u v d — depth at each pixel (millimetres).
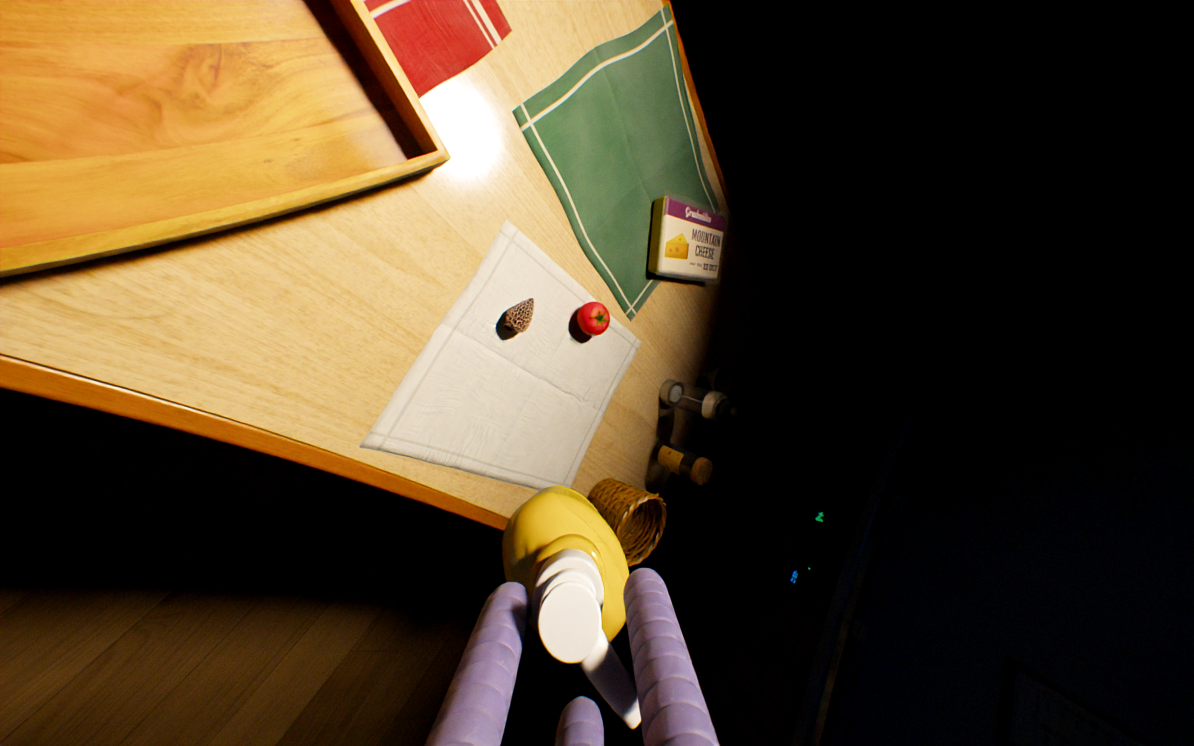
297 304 377
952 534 2266
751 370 2656
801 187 2567
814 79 2360
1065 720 1830
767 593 1967
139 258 322
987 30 2002
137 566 894
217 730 1054
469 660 103
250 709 1083
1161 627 1868
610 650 114
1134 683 1823
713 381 831
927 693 2011
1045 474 2249
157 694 970
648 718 89
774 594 1950
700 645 1769
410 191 418
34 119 288
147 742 985
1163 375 2298
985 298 2922
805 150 2489
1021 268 2754
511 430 562
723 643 1950
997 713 1905
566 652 111
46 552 828
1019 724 1865
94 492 837
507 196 489
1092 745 1785
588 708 134
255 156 339
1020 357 2626
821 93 2455
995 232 2621
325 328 394
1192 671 1798
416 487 487
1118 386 2339
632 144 610
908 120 2480
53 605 850
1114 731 1783
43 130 289
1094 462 2204
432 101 419
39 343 308
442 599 1363
